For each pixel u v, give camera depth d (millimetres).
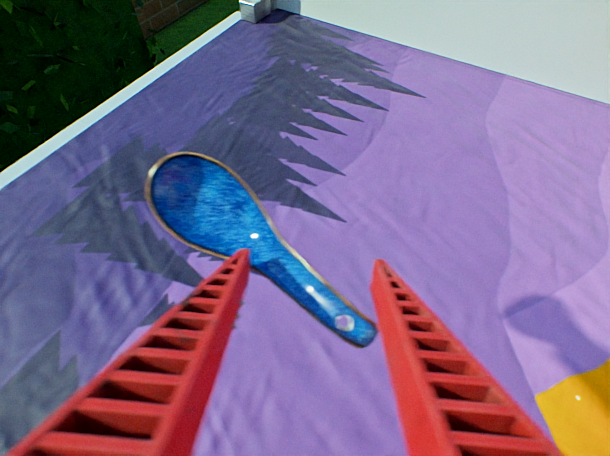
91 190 473
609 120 556
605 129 544
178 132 539
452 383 102
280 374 342
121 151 515
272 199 465
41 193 470
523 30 568
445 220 446
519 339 362
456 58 649
